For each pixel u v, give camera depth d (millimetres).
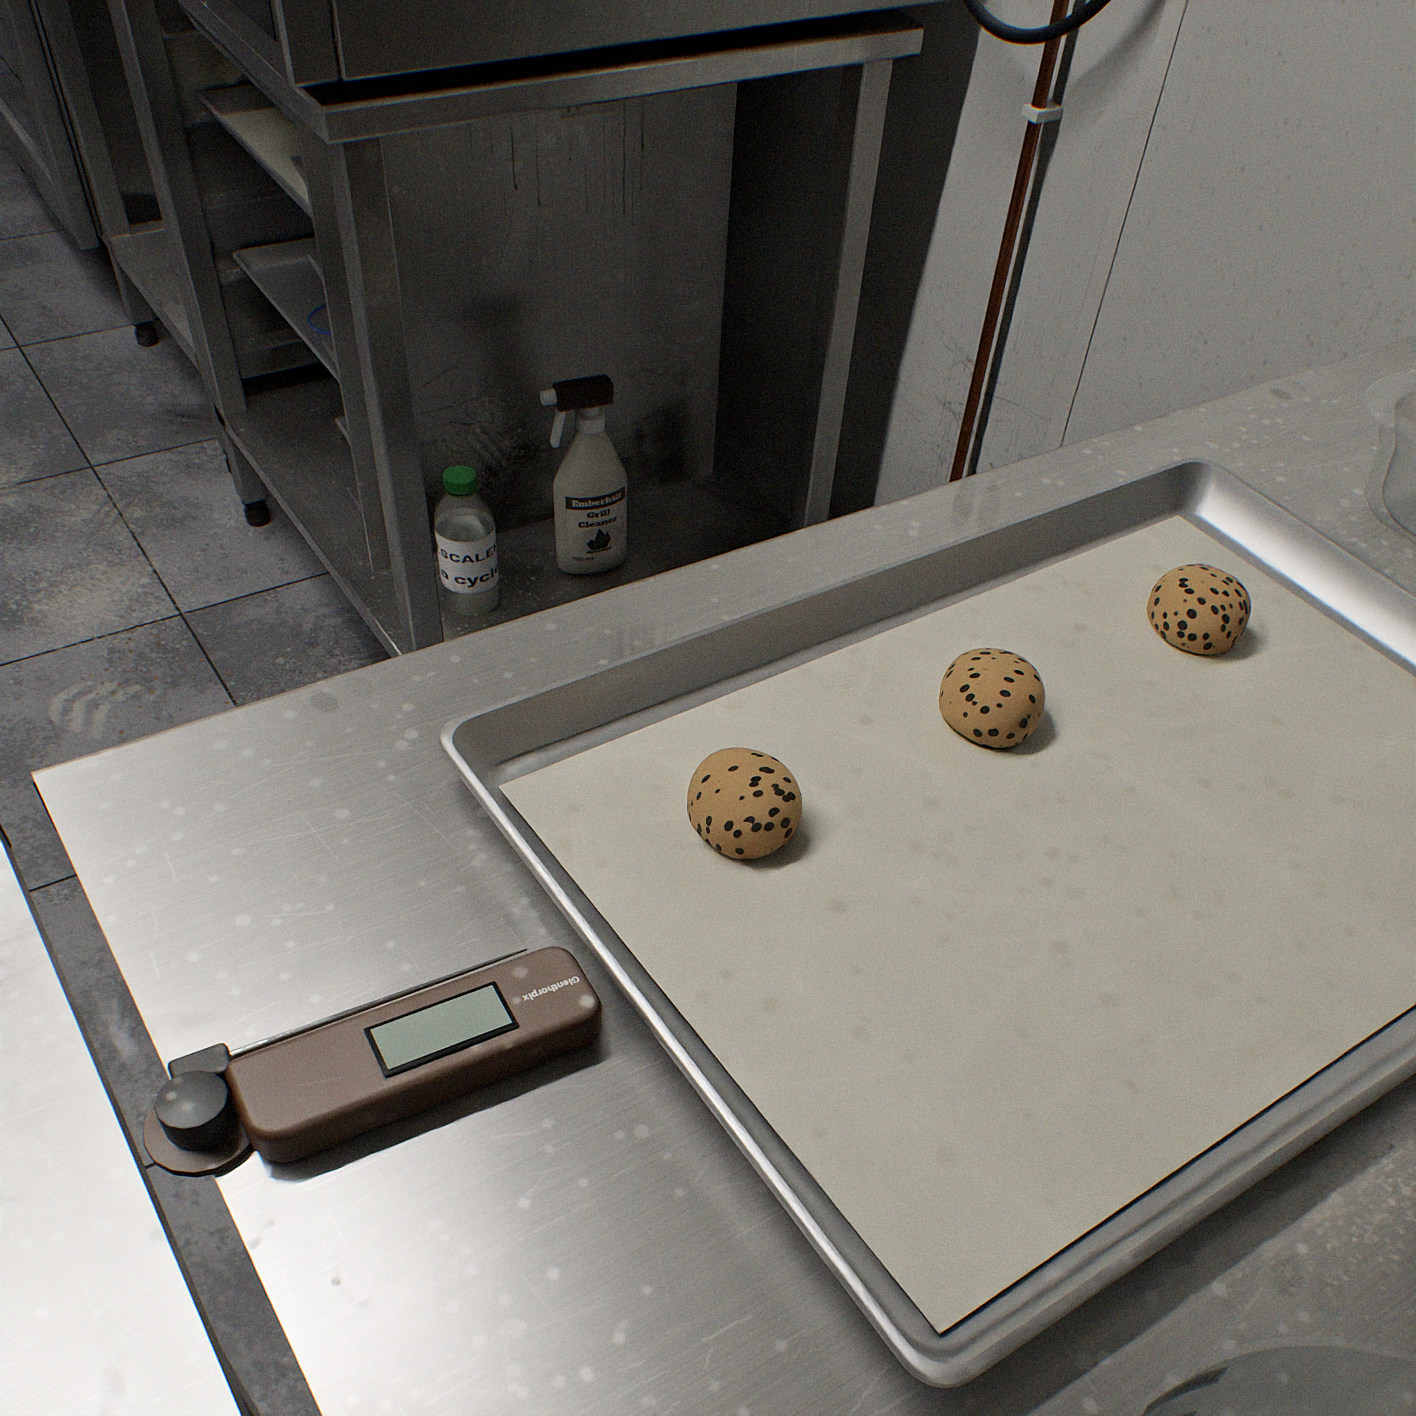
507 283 1602
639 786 558
